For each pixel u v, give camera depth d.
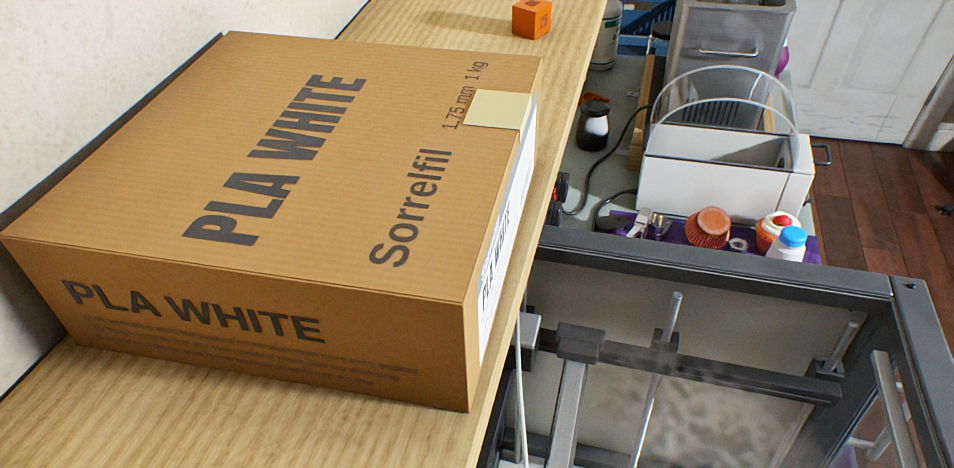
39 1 0.309
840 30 2.667
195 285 0.282
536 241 0.405
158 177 0.317
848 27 2.653
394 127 0.343
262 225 0.289
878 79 2.761
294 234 0.284
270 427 0.301
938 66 2.676
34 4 0.307
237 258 0.274
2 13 0.294
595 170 1.380
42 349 0.338
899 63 2.704
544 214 0.425
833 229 2.547
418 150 0.327
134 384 0.321
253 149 0.331
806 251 1.179
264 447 0.294
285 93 0.372
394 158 0.323
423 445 0.292
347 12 0.611
